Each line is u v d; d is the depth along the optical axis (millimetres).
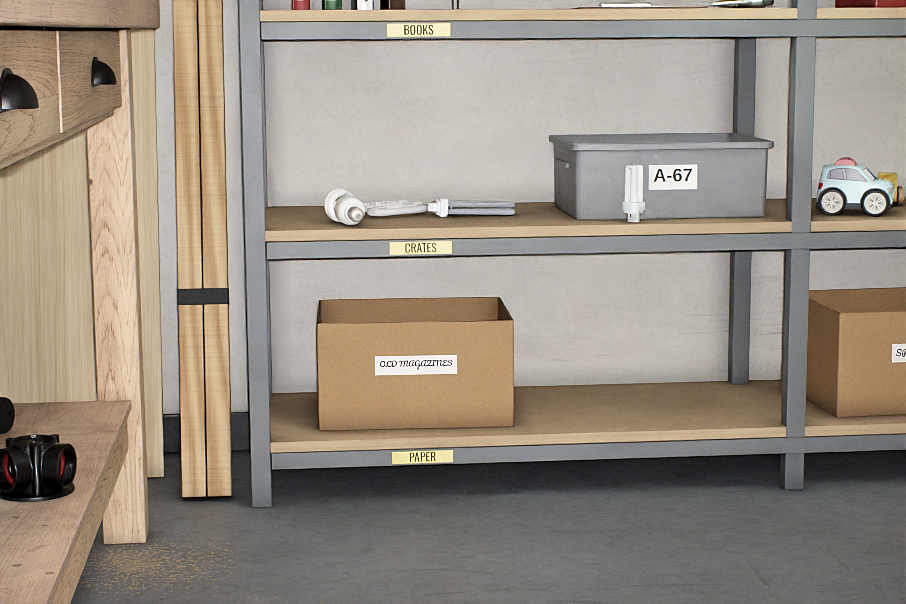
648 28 2942
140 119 3211
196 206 3074
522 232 2979
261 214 2926
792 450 3094
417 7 3326
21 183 3189
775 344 3512
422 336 3060
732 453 3083
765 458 3336
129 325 2743
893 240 3049
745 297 3437
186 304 3063
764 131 3437
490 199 3402
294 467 3003
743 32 2960
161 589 2571
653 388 3425
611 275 3453
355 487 3141
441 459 3028
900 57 3442
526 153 3394
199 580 2612
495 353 3075
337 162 3358
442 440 3025
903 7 2986
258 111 2897
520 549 2759
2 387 3186
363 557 2722
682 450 3072
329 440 3005
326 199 3045
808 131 3001
